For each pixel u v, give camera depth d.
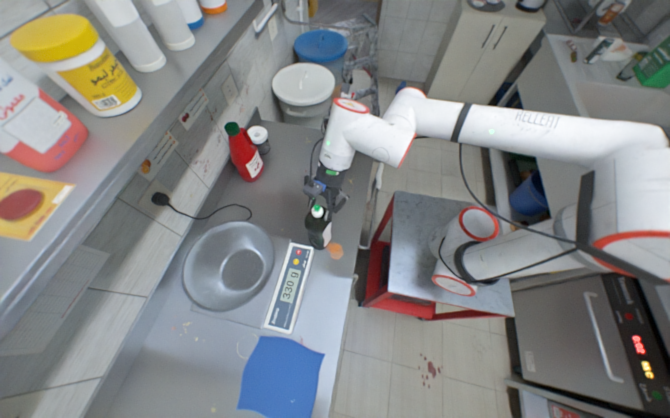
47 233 0.298
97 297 0.559
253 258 0.750
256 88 1.099
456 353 1.427
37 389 0.476
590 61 1.345
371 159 1.068
